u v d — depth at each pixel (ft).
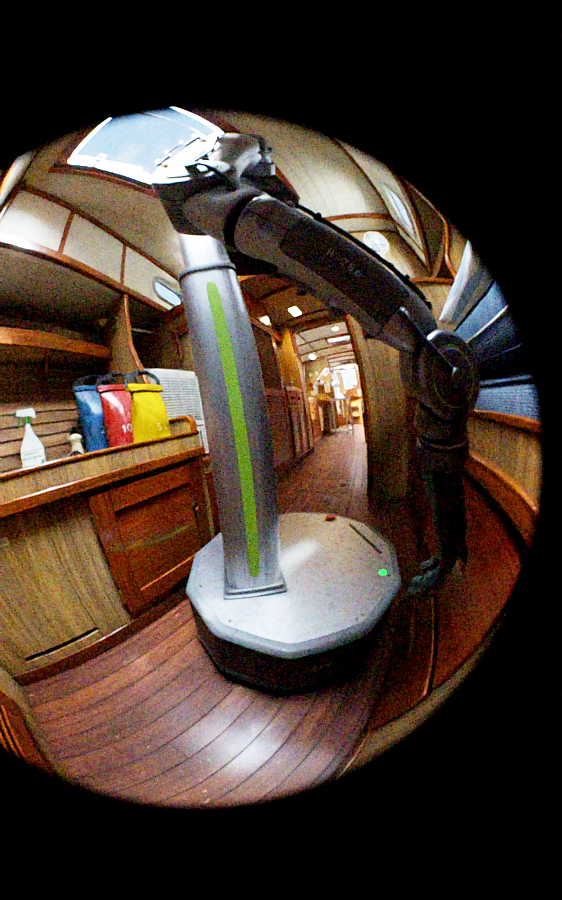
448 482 0.315
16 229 0.827
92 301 2.966
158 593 2.053
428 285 0.522
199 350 1.128
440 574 0.313
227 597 1.308
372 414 3.406
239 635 0.981
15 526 1.186
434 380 0.266
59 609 1.327
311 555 1.564
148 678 1.232
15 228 0.803
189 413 3.607
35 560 1.266
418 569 0.912
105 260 2.458
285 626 0.955
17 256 1.151
